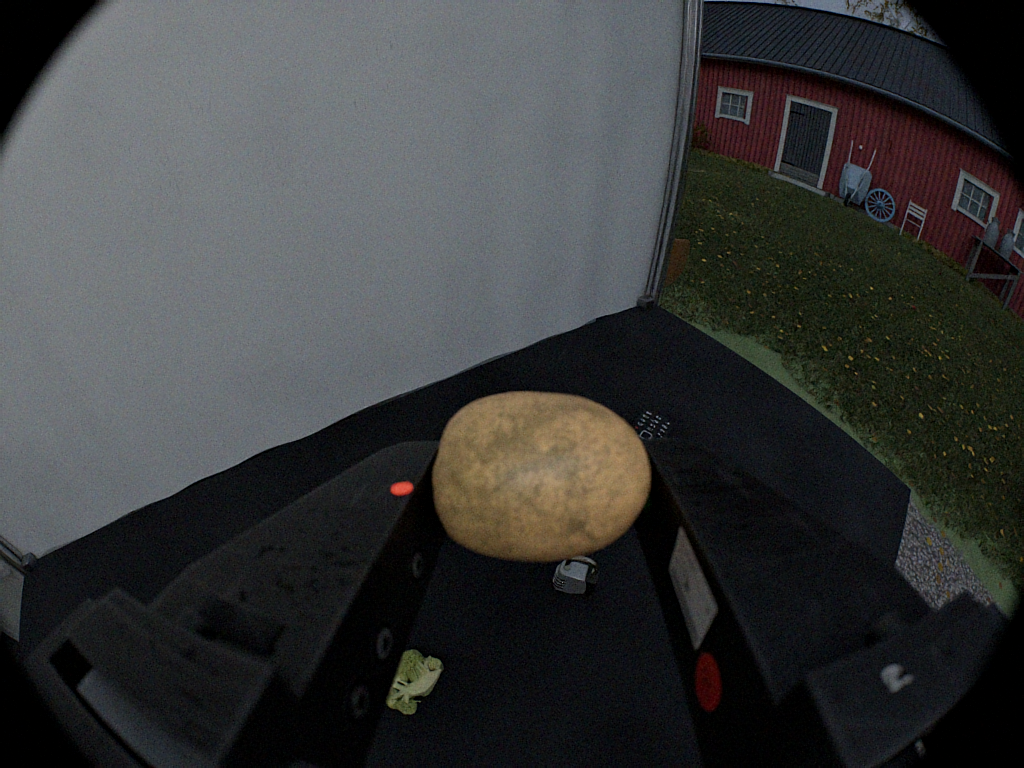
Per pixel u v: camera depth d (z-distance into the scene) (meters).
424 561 0.075
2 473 0.184
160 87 0.177
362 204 0.403
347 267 0.443
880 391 1.756
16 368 0.182
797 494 0.440
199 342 0.367
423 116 0.370
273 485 0.464
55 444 0.257
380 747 0.231
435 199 0.450
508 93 0.406
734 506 0.058
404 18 0.275
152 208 0.249
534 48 0.372
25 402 0.204
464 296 0.575
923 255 3.501
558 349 0.716
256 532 0.056
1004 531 0.669
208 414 0.418
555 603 0.359
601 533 0.065
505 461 0.064
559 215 0.583
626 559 0.395
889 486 0.420
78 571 0.278
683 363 0.687
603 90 0.464
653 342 0.741
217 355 0.392
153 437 0.374
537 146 0.478
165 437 0.388
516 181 0.500
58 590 0.236
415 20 0.282
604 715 0.260
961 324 2.152
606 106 0.488
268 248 0.362
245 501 0.438
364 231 0.426
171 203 0.261
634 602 0.353
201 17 0.152
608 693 0.278
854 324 2.358
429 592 0.367
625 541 0.413
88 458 0.306
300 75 0.265
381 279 0.479
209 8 0.150
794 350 2.125
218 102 0.228
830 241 3.635
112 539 0.341
